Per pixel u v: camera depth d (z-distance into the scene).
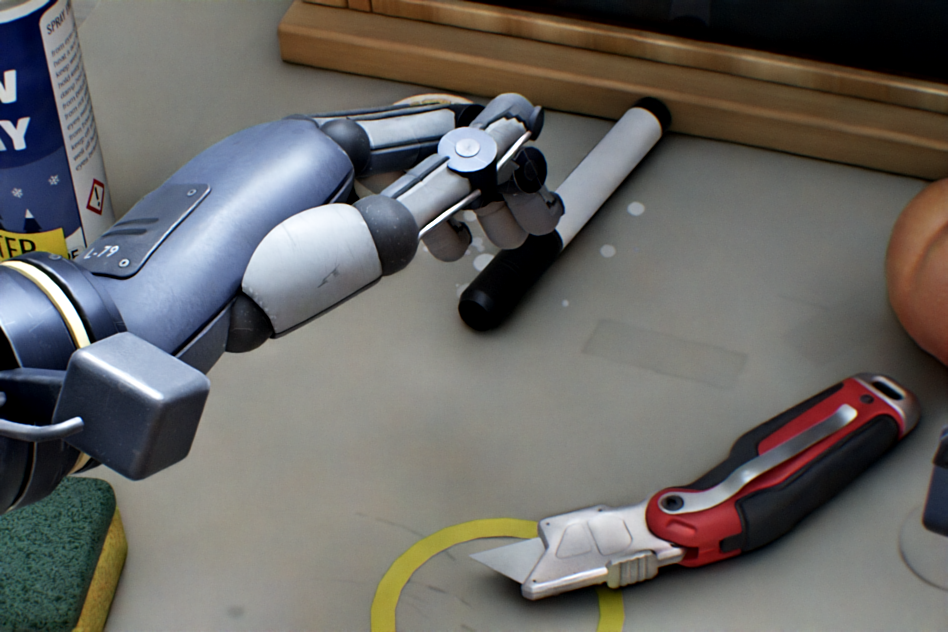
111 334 0.597
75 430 0.502
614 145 0.902
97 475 0.825
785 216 0.889
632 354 0.843
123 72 0.997
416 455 0.817
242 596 0.778
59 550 0.758
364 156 0.651
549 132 0.939
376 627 0.762
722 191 0.903
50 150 0.846
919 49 0.903
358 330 0.866
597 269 0.877
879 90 0.897
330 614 0.769
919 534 0.767
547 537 0.766
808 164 0.909
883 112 0.897
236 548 0.794
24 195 0.857
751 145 0.918
